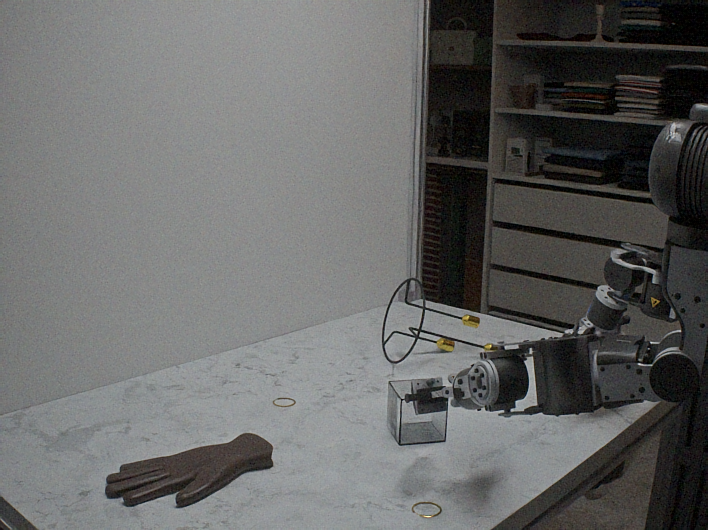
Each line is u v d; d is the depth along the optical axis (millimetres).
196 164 1509
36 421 1271
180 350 1557
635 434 1337
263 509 1037
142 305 1473
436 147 4333
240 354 1628
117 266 1418
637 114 3020
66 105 1285
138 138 1403
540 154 3669
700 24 2811
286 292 1746
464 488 1102
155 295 1491
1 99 1196
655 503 1641
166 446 1208
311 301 1808
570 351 927
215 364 1568
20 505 1007
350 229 1863
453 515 1030
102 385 1435
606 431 1284
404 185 1981
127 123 1380
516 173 3518
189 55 1450
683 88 2878
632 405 1390
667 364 853
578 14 3656
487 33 3994
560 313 3387
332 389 1456
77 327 1376
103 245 1389
